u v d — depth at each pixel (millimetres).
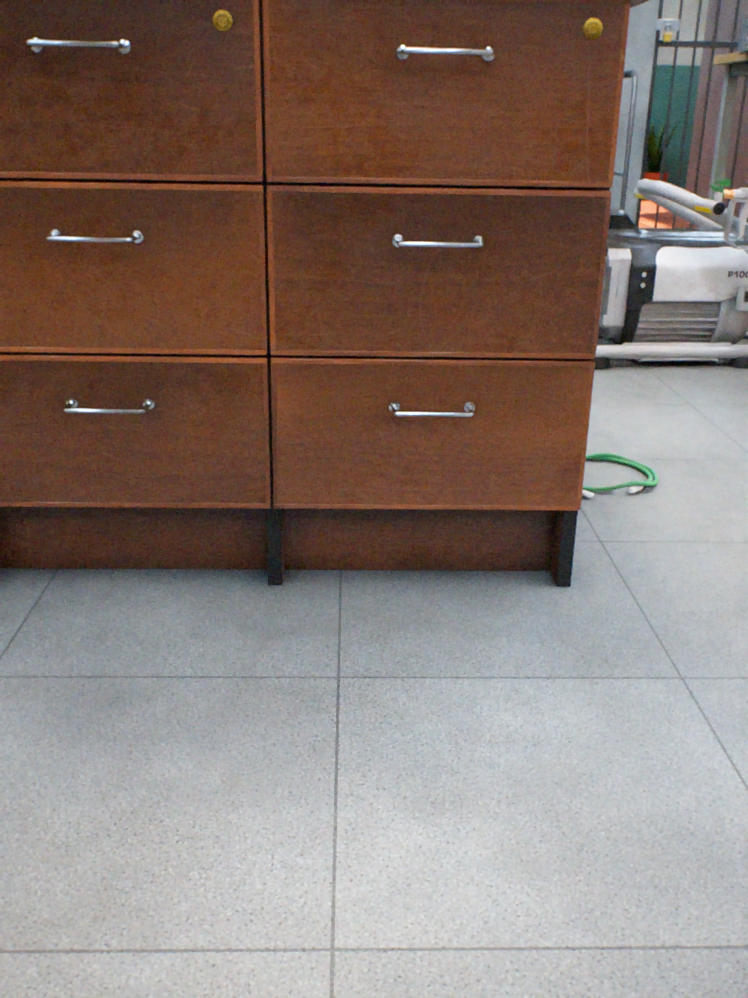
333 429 1255
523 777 966
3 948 757
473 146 1136
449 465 1277
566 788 951
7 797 924
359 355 1221
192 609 1284
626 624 1266
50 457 1259
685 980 740
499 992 726
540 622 1267
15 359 1212
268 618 1265
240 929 779
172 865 844
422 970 744
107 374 1222
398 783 954
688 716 1071
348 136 1129
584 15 1089
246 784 949
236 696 1093
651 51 5035
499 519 1382
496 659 1178
